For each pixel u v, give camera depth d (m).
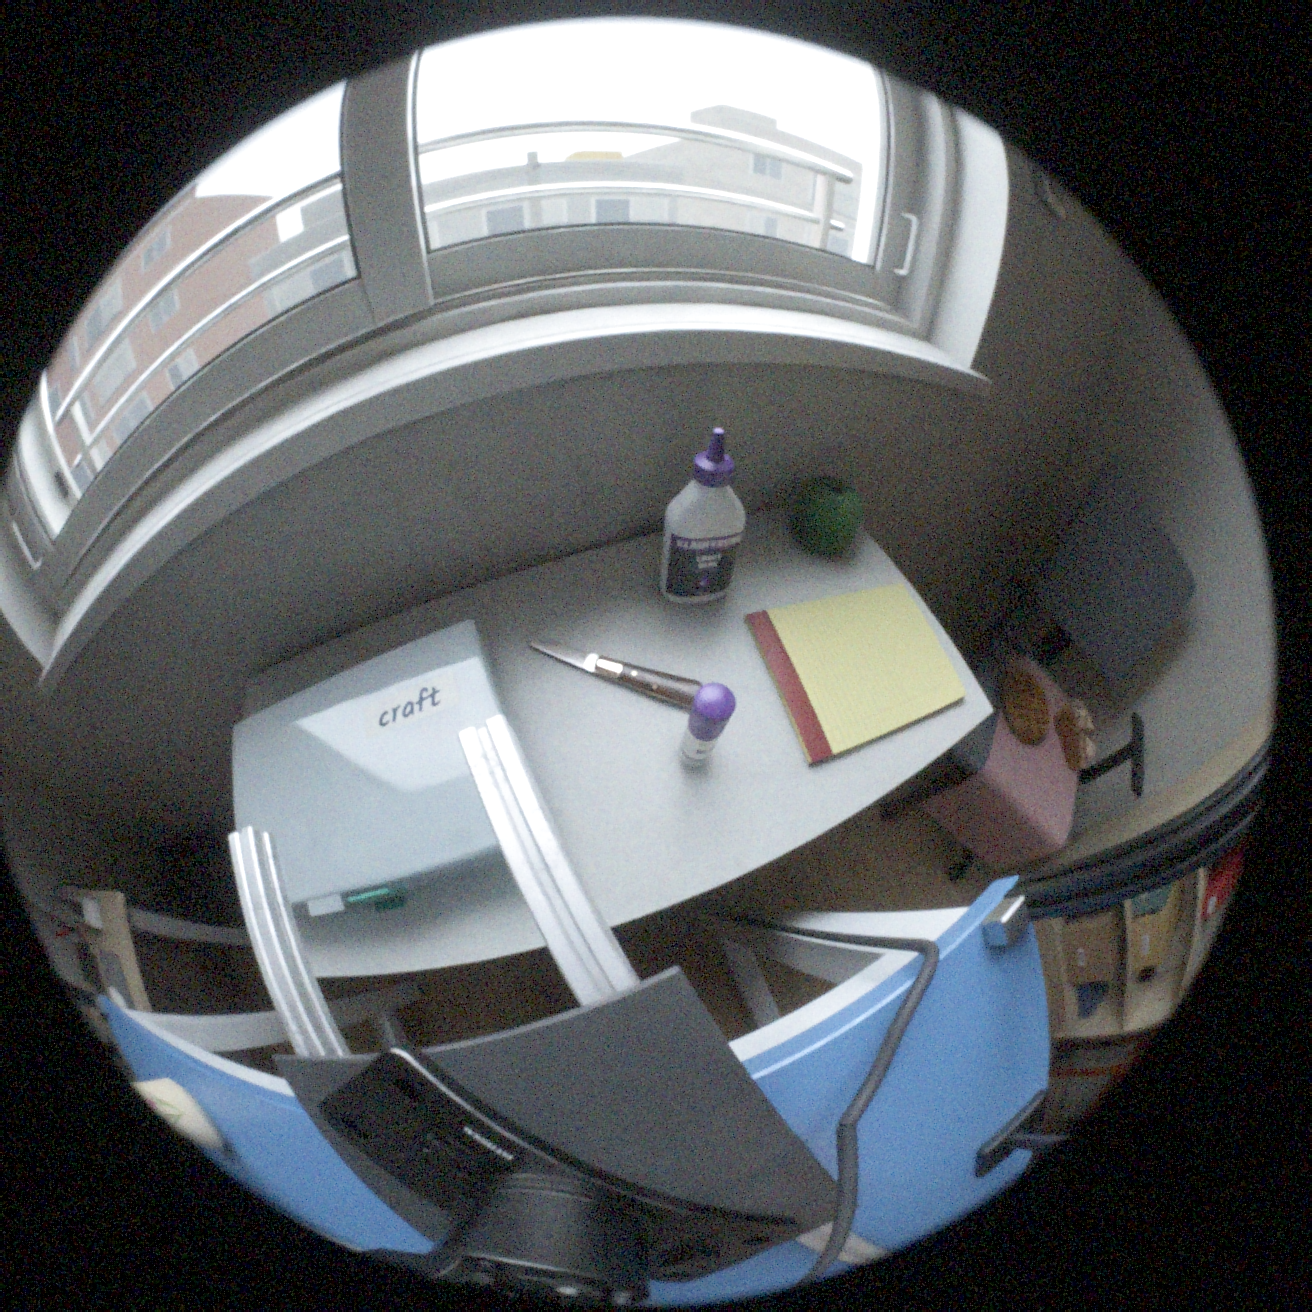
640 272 0.313
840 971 0.234
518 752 0.152
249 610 0.314
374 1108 0.061
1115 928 0.371
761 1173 0.055
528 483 0.357
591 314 0.277
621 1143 0.069
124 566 0.161
